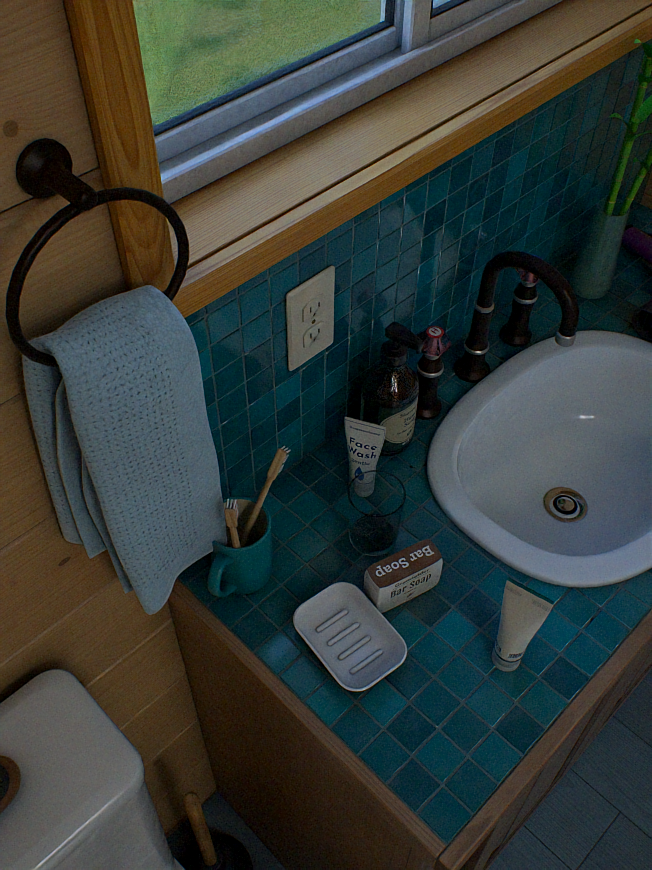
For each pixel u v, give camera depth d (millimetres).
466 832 841
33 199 642
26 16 559
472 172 1052
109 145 637
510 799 862
